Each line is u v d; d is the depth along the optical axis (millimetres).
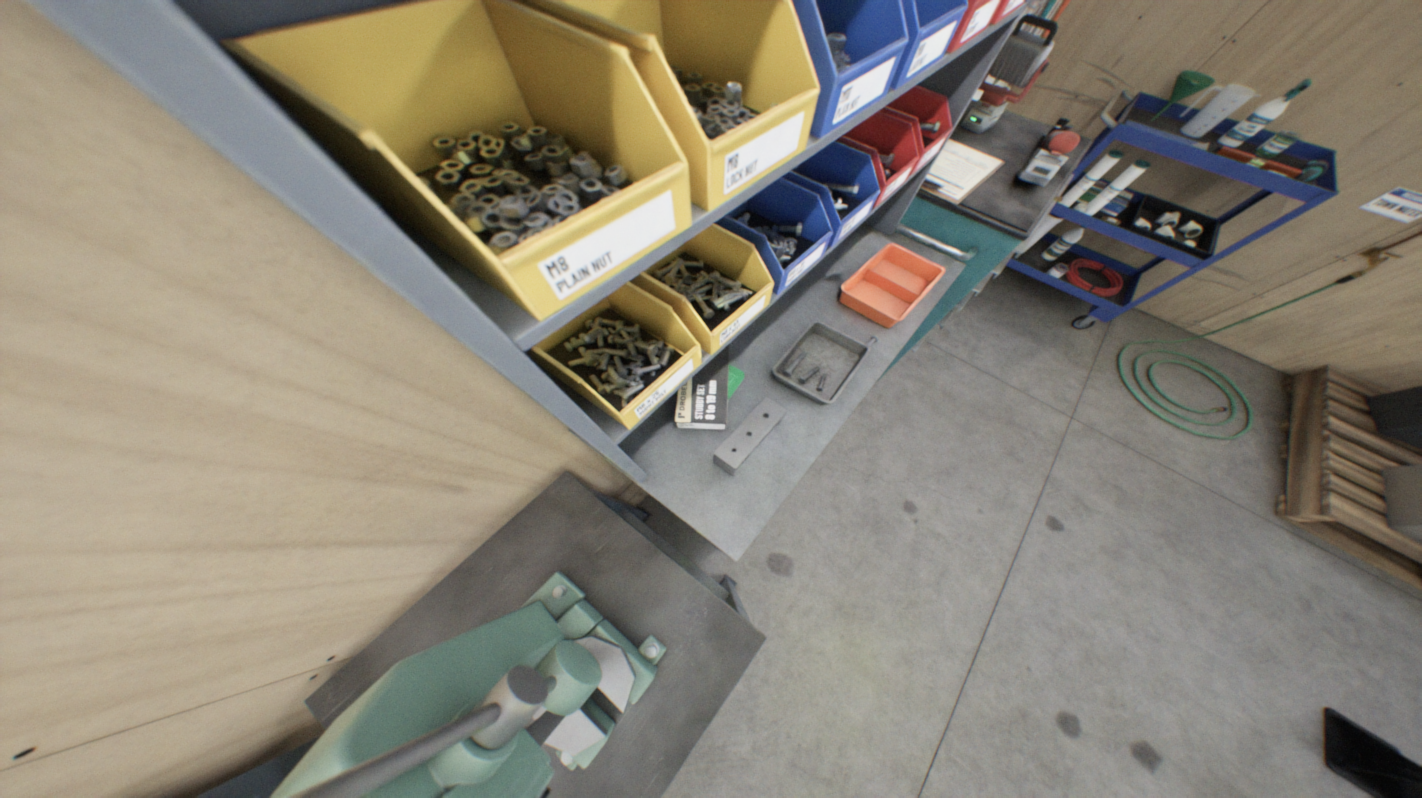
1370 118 1270
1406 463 1549
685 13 269
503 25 205
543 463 635
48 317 174
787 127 255
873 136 629
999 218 814
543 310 192
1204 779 1120
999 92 936
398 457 386
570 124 236
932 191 845
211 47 75
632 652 526
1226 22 1293
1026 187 882
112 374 200
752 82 278
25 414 187
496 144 227
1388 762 1115
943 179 871
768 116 230
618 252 205
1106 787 1099
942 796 1069
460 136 233
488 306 199
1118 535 1471
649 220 207
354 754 219
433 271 136
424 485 443
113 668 300
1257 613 1359
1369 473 1507
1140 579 1394
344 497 366
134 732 353
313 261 234
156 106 161
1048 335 1980
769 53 255
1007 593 1344
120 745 350
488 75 224
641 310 412
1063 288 1867
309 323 253
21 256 159
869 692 1178
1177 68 1423
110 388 203
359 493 377
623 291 400
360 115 195
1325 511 1426
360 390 310
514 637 429
